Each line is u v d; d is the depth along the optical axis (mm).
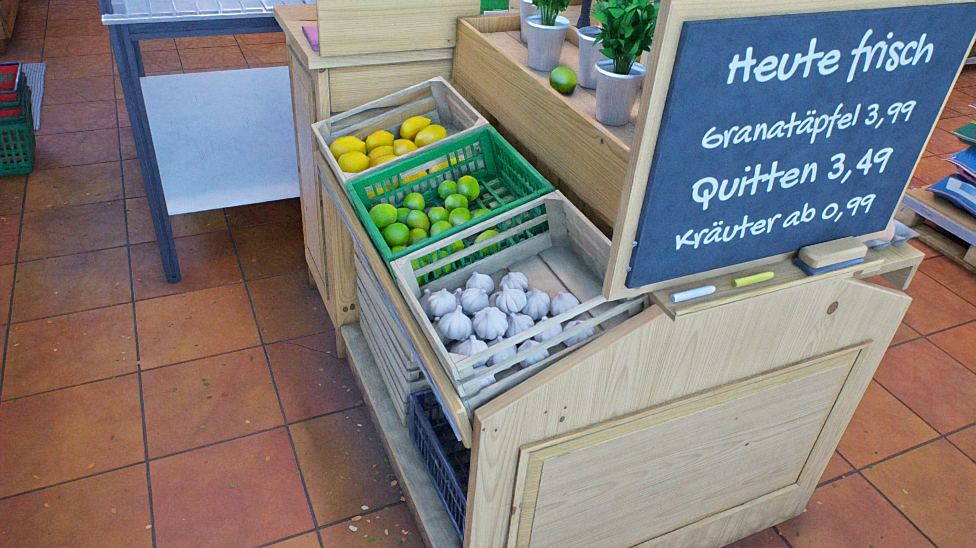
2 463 1710
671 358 1148
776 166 973
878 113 999
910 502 1807
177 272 2301
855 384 1477
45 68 3675
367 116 1767
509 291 1179
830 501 1792
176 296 2265
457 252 1266
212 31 1947
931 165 3488
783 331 1244
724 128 892
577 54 1622
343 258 1896
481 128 1503
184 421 1854
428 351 1146
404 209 1443
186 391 1940
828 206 1072
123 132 3165
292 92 1940
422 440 1606
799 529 1717
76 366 1987
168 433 1819
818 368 1365
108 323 2140
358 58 1640
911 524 1756
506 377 1132
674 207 934
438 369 1114
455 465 1647
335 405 1937
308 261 2278
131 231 2542
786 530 1712
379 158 1588
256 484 1712
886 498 1815
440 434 1714
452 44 1700
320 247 1990
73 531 1578
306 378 2012
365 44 1614
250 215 2684
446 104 1723
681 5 776
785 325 1236
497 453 1097
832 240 1127
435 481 1570
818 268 1086
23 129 2704
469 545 1211
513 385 1092
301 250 2521
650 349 1111
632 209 919
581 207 1545
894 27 917
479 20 1682
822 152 996
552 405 1087
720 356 1205
